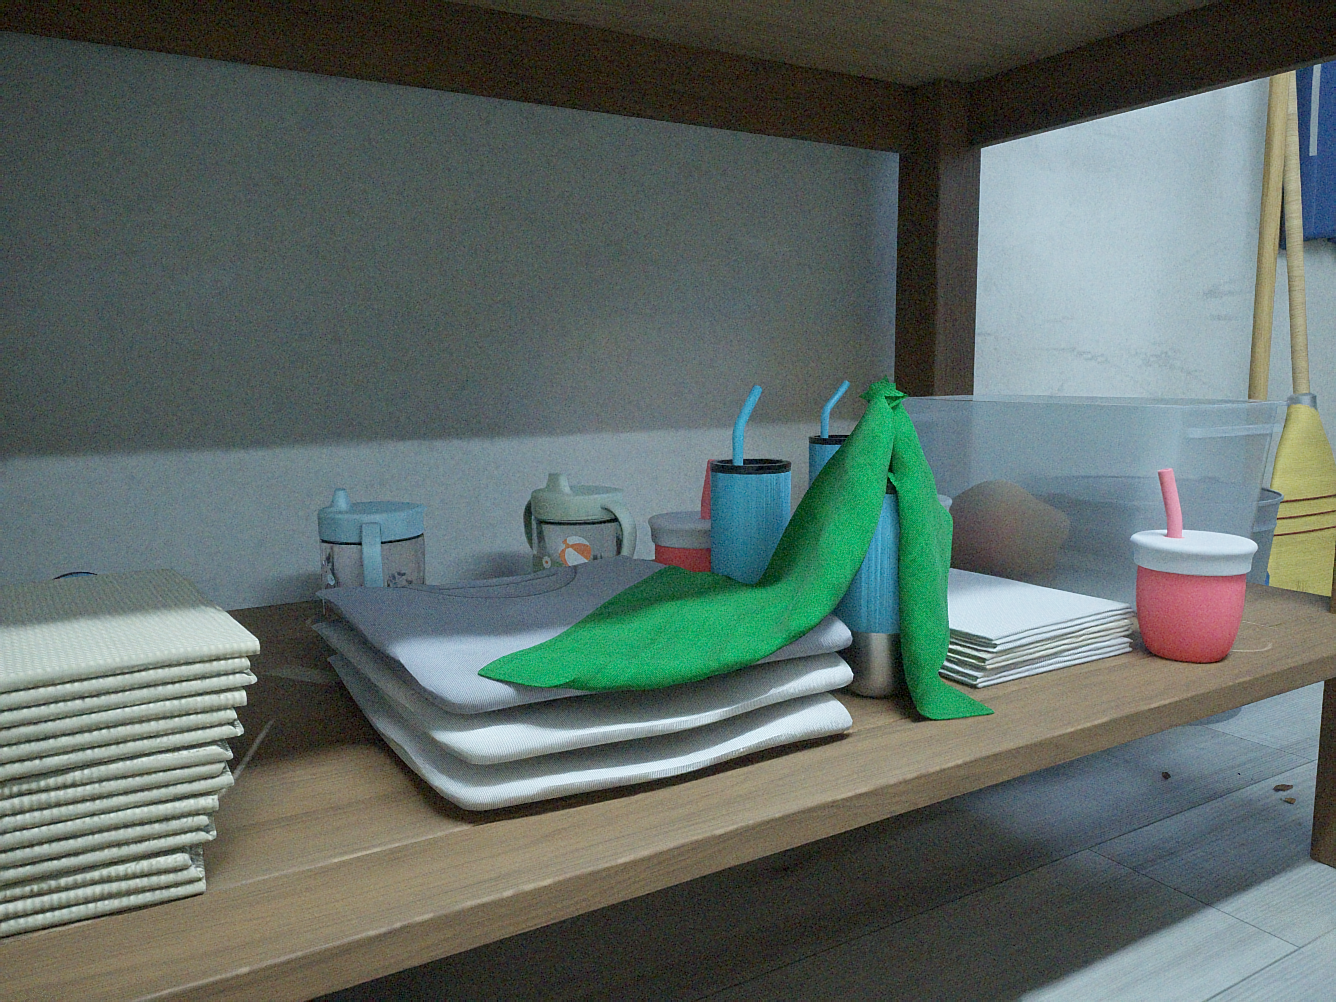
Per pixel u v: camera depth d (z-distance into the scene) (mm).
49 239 810
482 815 467
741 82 1065
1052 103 1078
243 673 415
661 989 691
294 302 911
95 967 351
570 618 613
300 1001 360
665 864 436
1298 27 861
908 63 1099
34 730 365
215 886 405
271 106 884
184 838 395
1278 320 1736
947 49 1052
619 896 426
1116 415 1537
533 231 1021
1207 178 1588
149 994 335
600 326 1072
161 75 838
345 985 368
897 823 939
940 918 776
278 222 897
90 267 827
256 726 588
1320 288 1794
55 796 372
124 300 842
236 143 873
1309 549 1550
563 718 477
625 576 727
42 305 813
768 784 500
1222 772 1049
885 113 1170
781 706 554
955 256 1193
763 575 685
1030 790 1009
